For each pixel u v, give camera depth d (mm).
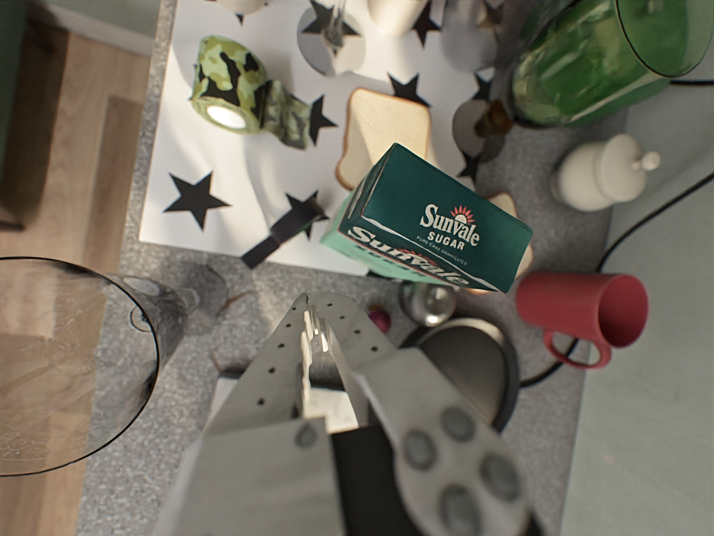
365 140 276
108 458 241
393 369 62
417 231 118
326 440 53
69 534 990
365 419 71
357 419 83
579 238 377
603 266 392
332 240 216
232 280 262
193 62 245
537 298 319
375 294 301
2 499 935
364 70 287
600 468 358
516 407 360
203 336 257
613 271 379
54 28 919
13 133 903
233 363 265
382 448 55
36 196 925
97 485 240
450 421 50
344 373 86
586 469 373
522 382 361
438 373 61
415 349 67
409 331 314
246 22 255
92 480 239
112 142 975
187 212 249
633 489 324
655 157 275
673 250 323
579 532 370
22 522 952
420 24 301
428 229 119
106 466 241
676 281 316
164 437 252
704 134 313
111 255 988
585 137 372
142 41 921
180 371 253
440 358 308
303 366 82
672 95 346
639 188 304
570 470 392
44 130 923
